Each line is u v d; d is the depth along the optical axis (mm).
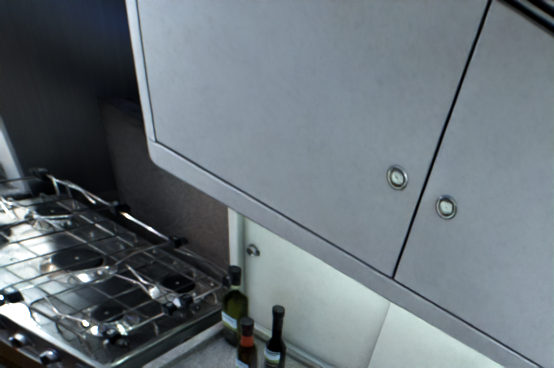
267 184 606
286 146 555
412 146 504
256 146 569
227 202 652
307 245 662
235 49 488
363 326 1031
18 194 1069
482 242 563
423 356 1008
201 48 499
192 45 500
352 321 1031
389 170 533
